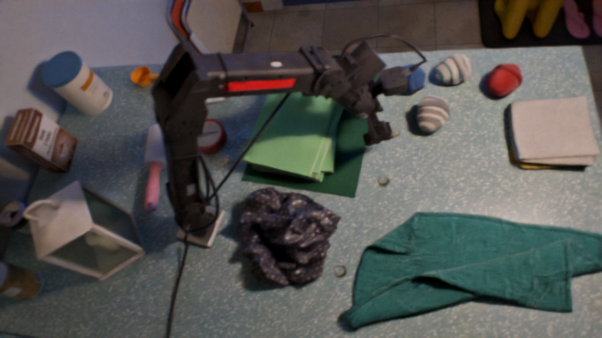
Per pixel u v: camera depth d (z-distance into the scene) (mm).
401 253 807
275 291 828
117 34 1424
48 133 1011
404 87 763
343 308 788
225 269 869
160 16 1681
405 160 896
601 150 820
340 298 797
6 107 1018
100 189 1026
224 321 822
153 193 948
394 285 773
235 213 922
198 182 746
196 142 657
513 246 771
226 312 829
